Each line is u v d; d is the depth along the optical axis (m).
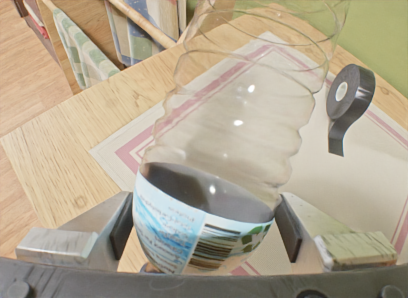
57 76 1.388
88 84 0.832
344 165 0.308
